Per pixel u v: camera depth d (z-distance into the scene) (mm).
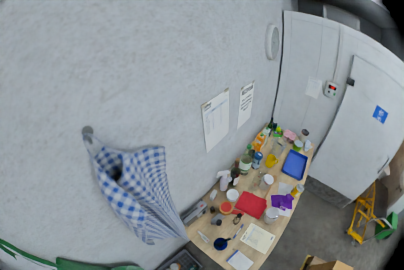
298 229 1258
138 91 361
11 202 146
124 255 630
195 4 336
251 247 682
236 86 718
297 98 1271
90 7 170
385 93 331
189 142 621
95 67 253
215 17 415
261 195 951
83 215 359
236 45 573
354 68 559
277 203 864
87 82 255
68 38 177
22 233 163
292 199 840
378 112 473
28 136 183
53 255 267
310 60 935
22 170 180
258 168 1140
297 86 1200
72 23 165
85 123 289
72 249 344
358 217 880
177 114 502
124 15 234
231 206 880
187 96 499
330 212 1223
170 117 484
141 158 401
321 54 809
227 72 609
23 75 133
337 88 823
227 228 818
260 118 1305
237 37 553
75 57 210
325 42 705
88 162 328
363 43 360
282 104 1459
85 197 350
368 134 646
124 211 295
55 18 129
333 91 874
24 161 183
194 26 380
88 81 256
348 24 587
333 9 631
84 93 260
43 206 239
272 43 789
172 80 424
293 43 969
